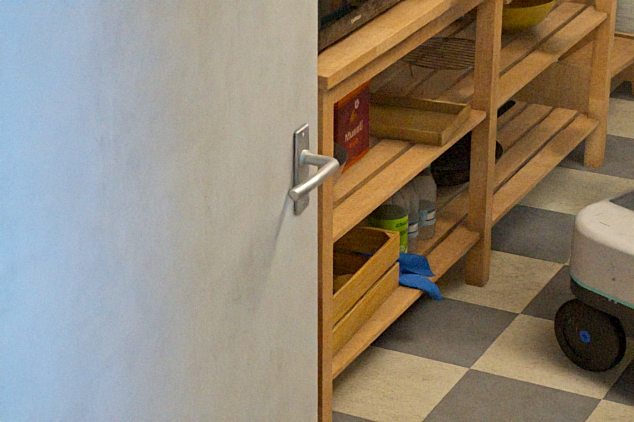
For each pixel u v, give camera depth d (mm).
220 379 2468
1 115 1850
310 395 2784
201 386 2416
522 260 4536
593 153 5071
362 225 4371
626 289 3809
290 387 2703
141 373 2249
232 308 2458
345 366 3744
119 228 2123
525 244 4623
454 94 4293
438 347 4113
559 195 4913
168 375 2319
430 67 4333
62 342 2054
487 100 4172
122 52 2049
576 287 3940
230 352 2480
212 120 2290
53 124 1944
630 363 4042
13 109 1868
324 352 3604
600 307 3888
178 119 2205
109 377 2174
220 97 2298
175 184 2232
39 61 1895
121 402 2215
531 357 4069
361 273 3819
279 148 2496
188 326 2344
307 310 2705
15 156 1889
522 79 4388
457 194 4572
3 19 1819
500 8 4094
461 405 3872
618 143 5263
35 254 1963
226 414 2509
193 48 2205
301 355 2718
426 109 4177
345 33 3468
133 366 2225
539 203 4864
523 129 4957
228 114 2329
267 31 2387
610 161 5136
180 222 2265
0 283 1911
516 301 4326
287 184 2545
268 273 2545
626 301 3819
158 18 2110
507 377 3984
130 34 2058
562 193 4926
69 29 1937
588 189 4951
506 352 4090
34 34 1876
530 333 4175
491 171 4274
